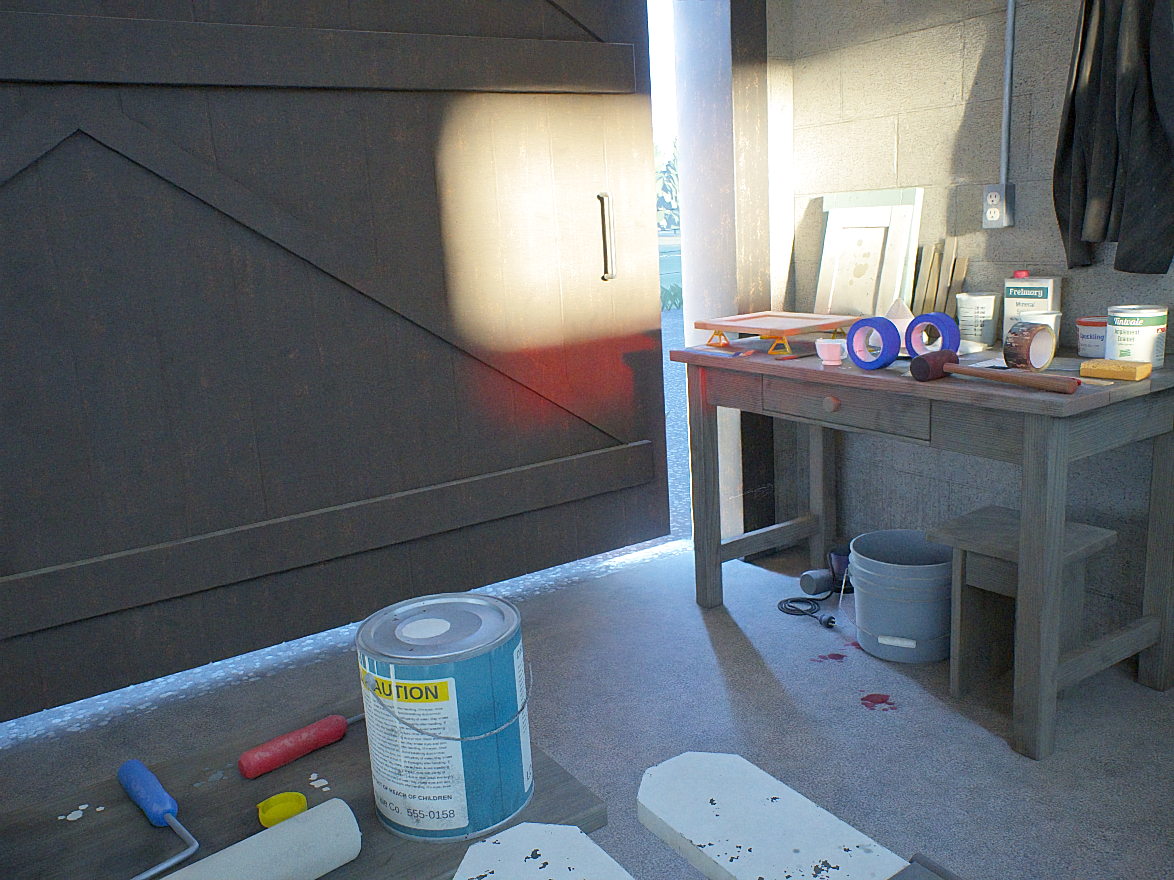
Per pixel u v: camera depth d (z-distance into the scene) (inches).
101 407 94.91
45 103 87.90
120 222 93.32
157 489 98.82
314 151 101.97
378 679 37.63
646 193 125.24
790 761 81.76
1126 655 85.95
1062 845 69.66
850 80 112.10
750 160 117.24
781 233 122.40
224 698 99.15
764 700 91.94
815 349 102.82
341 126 103.07
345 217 104.77
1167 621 87.83
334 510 107.67
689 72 119.86
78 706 100.62
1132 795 74.85
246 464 103.19
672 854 70.99
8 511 92.09
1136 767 78.34
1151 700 88.17
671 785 26.62
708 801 25.81
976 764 79.87
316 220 103.17
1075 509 98.19
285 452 105.23
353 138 103.94
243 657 109.53
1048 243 95.65
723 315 122.30
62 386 92.84
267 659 108.62
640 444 129.19
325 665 105.08
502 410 118.80
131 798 41.98
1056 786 76.43
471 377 115.84
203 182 95.85
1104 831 70.92
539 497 121.88
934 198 105.46
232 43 94.81
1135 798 74.48
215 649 104.51
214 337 99.48
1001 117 97.49
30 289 90.24
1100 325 86.42
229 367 100.72
